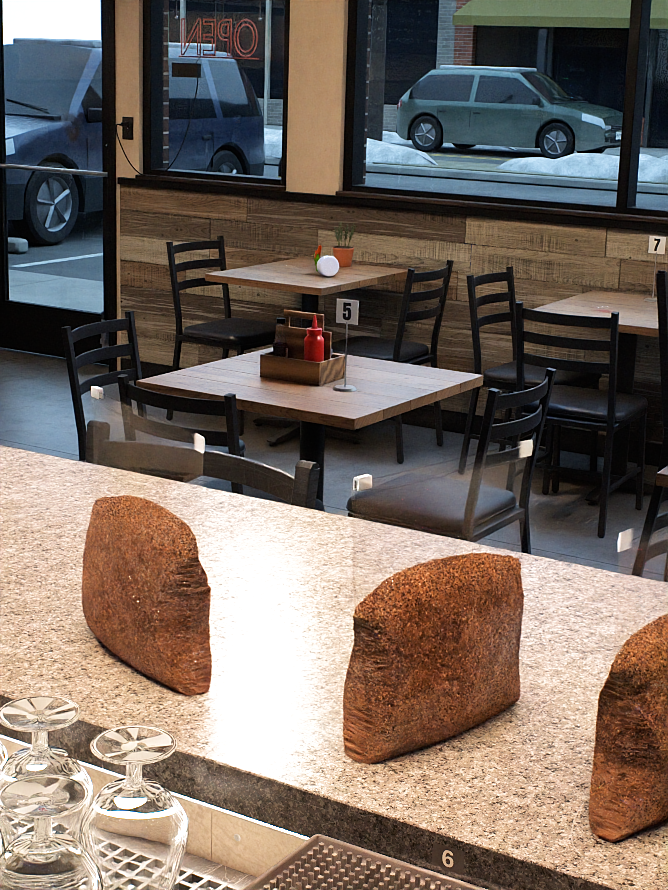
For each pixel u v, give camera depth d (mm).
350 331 7392
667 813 1311
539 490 6277
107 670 1612
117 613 1594
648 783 1285
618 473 6273
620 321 5834
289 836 1426
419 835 1310
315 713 1523
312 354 4545
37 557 1960
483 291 6979
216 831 1472
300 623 1761
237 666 1633
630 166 6554
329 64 7178
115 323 5137
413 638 1399
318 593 1861
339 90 7177
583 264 6698
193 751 1432
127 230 7982
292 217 7437
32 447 6703
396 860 1311
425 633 1406
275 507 2206
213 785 1421
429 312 6610
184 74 7641
